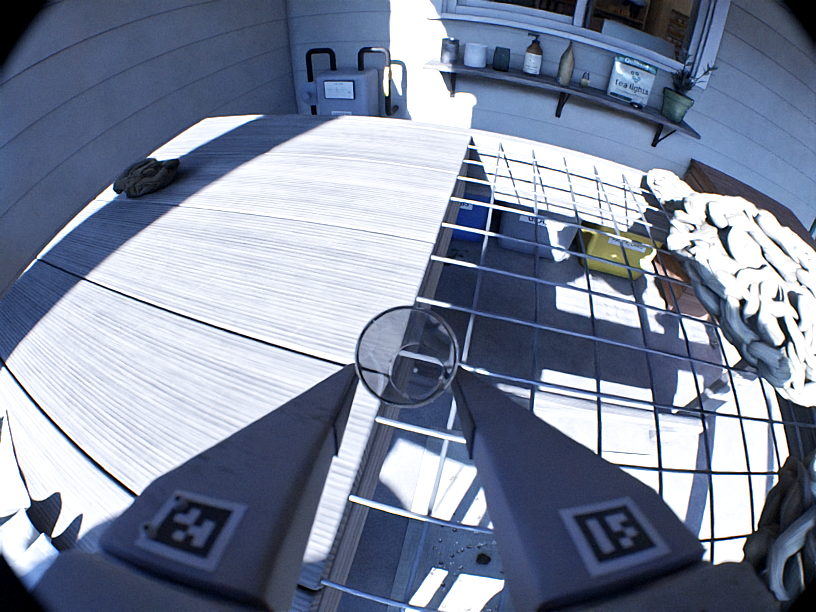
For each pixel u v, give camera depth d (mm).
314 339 236
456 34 1210
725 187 1047
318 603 140
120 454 165
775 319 179
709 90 993
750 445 935
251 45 1120
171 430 183
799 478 101
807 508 83
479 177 537
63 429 166
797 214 1148
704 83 971
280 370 219
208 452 74
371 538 822
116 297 254
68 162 573
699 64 922
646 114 1048
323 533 155
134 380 202
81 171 627
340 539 171
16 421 156
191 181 390
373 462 228
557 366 1207
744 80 864
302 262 286
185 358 219
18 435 149
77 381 194
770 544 83
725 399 729
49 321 229
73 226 337
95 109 594
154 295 257
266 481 66
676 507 832
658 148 1309
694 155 1252
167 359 217
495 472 76
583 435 1030
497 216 1802
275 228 317
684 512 815
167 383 204
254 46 1140
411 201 351
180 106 915
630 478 66
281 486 65
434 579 748
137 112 751
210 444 181
